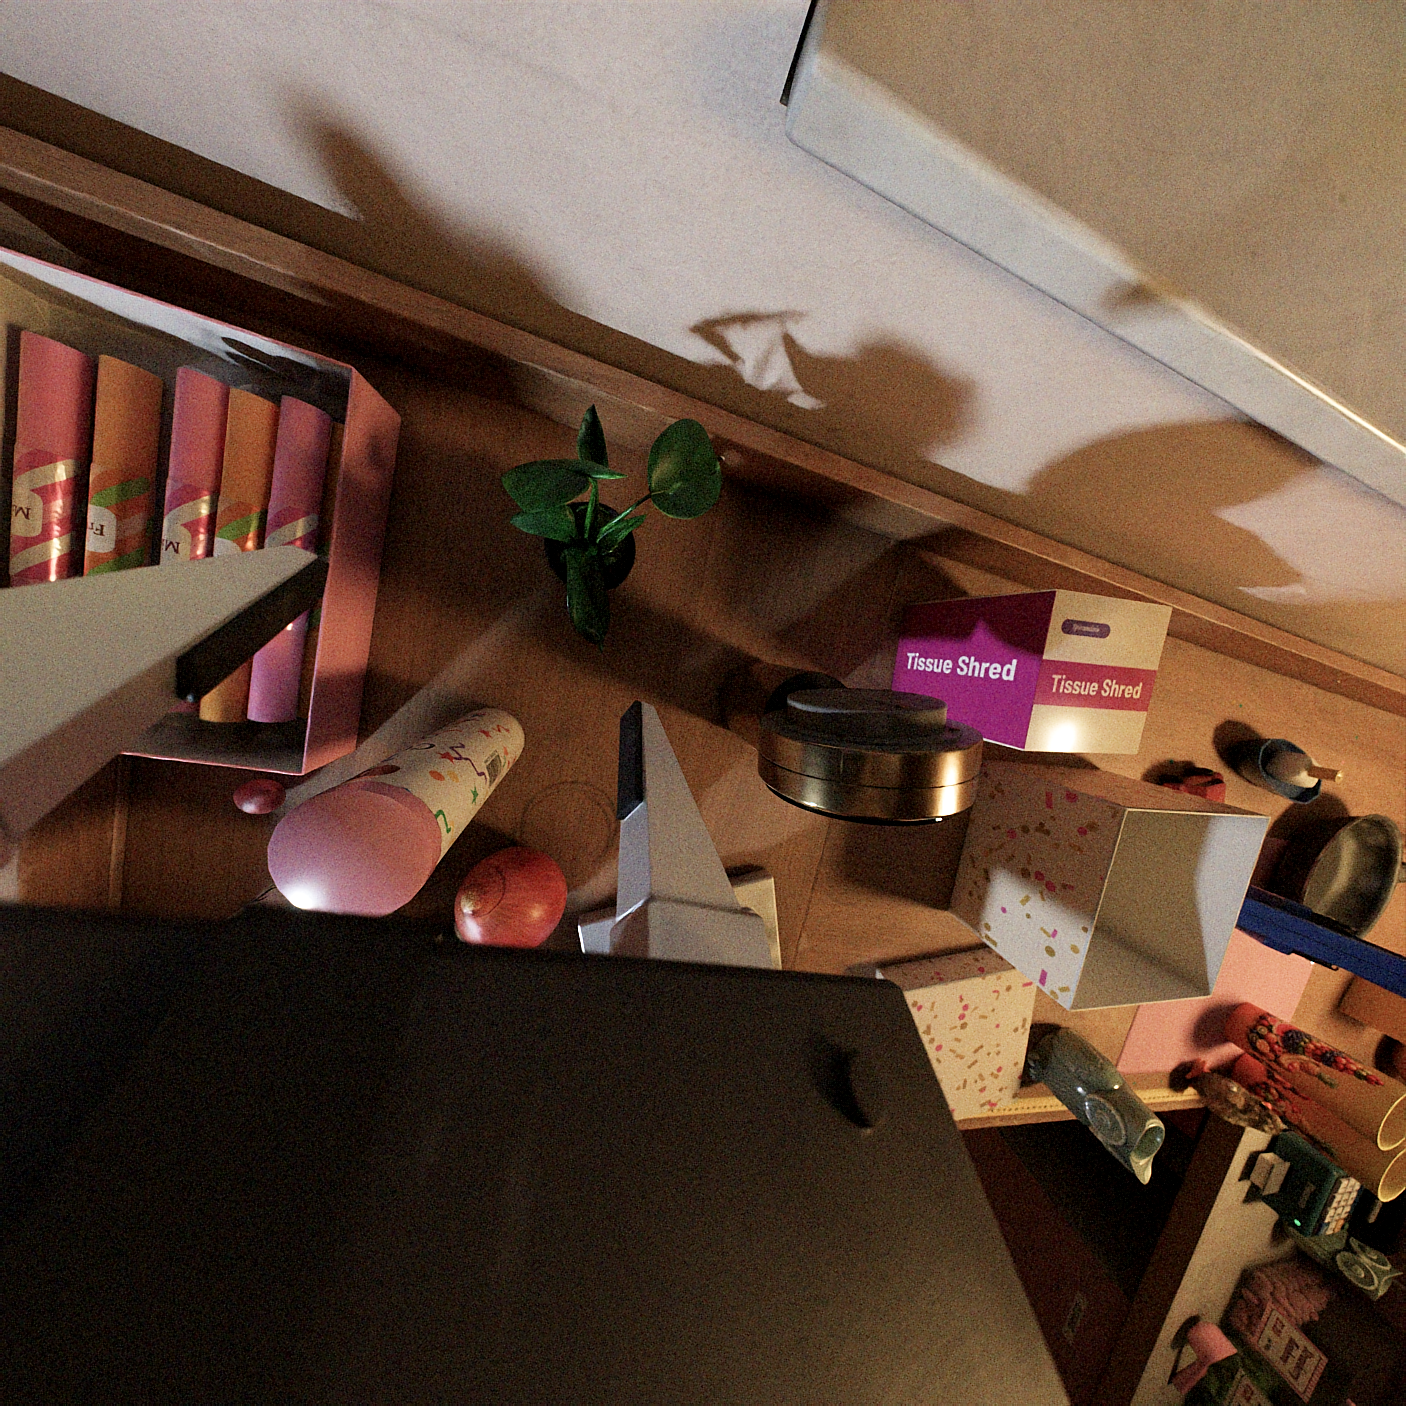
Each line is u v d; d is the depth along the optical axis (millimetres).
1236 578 360
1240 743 489
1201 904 370
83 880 245
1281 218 148
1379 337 168
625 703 323
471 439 273
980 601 288
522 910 260
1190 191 138
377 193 186
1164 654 446
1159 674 449
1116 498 285
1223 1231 726
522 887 265
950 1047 422
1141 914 408
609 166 154
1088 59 123
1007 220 133
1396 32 147
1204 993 360
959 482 310
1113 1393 770
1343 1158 513
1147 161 133
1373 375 171
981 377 210
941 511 293
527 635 300
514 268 209
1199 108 134
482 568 286
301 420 218
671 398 242
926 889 423
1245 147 140
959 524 298
